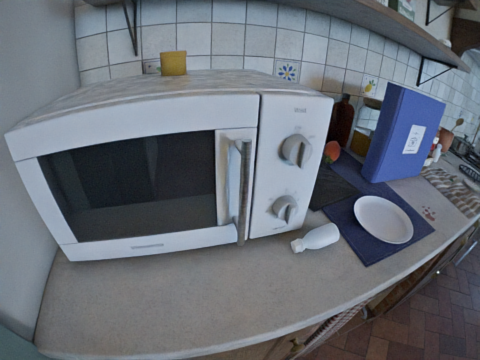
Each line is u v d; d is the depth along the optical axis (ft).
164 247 1.133
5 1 0.381
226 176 0.981
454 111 3.344
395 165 1.906
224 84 0.941
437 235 1.356
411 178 2.126
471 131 4.138
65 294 0.870
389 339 2.947
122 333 0.783
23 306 0.631
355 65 2.253
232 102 0.792
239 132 0.874
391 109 1.549
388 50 2.202
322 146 1.033
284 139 0.951
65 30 1.122
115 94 0.823
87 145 0.709
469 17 1.629
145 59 1.694
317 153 1.050
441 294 3.519
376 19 1.425
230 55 1.903
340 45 2.060
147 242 1.078
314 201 1.649
